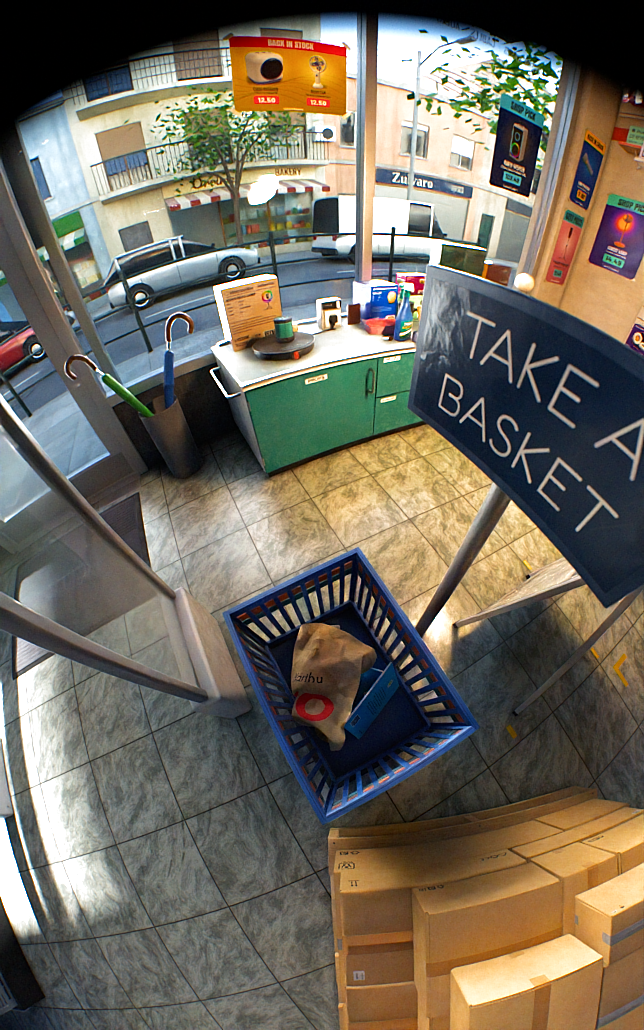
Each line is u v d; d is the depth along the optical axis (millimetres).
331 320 1182
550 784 847
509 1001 200
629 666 1021
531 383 154
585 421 136
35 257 443
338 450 1565
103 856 709
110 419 1199
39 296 570
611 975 186
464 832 710
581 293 1465
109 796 819
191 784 868
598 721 932
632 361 93
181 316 842
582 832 519
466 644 1092
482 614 912
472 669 1049
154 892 674
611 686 989
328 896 712
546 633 1103
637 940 208
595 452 140
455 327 176
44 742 879
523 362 149
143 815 802
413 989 343
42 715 930
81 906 593
